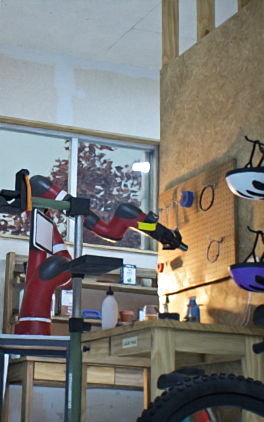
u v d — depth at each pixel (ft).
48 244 13.775
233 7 20.256
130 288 21.269
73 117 22.790
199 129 15.806
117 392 21.305
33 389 20.723
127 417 21.222
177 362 14.659
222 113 15.135
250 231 12.803
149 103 23.553
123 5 20.425
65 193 13.898
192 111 16.132
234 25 15.134
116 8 20.582
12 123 22.558
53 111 22.665
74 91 22.985
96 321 20.763
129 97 23.420
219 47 15.515
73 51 22.946
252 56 14.477
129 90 23.473
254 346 9.659
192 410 6.179
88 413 20.966
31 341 12.502
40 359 18.909
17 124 22.612
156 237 13.438
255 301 13.505
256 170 12.725
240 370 13.637
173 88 16.948
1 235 21.344
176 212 15.797
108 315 14.438
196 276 15.096
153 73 23.821
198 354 14.308
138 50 22.699
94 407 21.045
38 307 13.124
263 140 13.867
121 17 21.001
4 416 19.959
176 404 6.119
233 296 14.089
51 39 22.328
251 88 14.383
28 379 18.793
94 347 14.456
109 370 19.368
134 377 19.504
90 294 21.725
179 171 16.300
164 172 16.849
